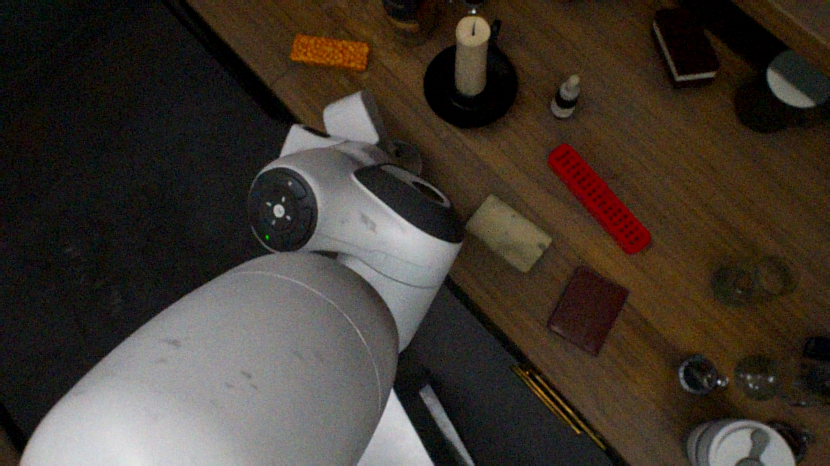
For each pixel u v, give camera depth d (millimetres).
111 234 1825
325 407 212
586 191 801
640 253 800
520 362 1489
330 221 451
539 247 789
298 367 210
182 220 1821
